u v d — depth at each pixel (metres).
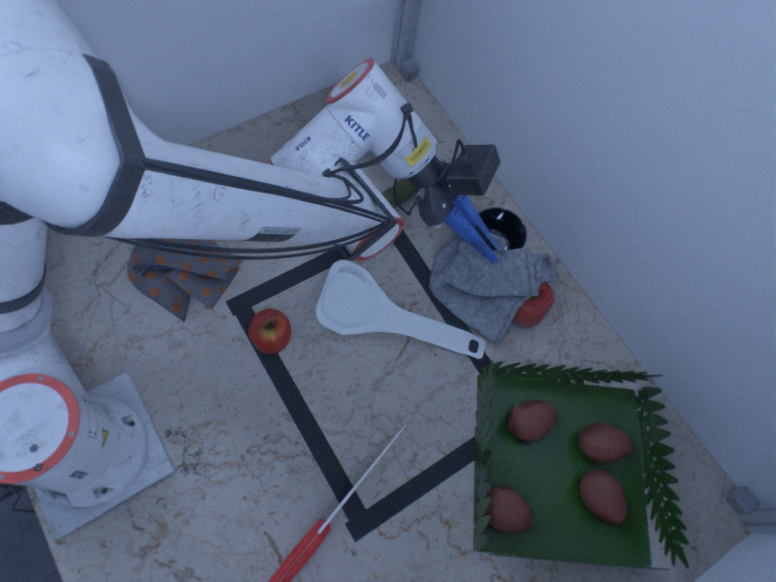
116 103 0.395
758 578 0.753
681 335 0.855
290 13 0.926
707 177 0.689
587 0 0.720
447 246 0.983
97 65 0.399
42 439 0.632
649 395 0.910
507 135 0.995
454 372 0.937
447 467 0.879
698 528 0.881
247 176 0.505
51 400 0.648
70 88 0.374
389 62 1.171
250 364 0.910
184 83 0.927
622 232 0.860
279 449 0.866
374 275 0.989
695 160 0.693
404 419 0.901
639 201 0.801
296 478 0.853
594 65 0.758
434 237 1.028
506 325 0.929
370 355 0.934
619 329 0.978
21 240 0.551
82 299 0.924
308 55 1.028
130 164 0.383
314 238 0.630
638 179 0.784
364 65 0.740
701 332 0.817
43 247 0.599
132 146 0.389
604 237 0.900
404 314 0.949
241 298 0.950
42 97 0.364
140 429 0.824
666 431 0.851
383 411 0.902
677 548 0.797
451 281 0.951
